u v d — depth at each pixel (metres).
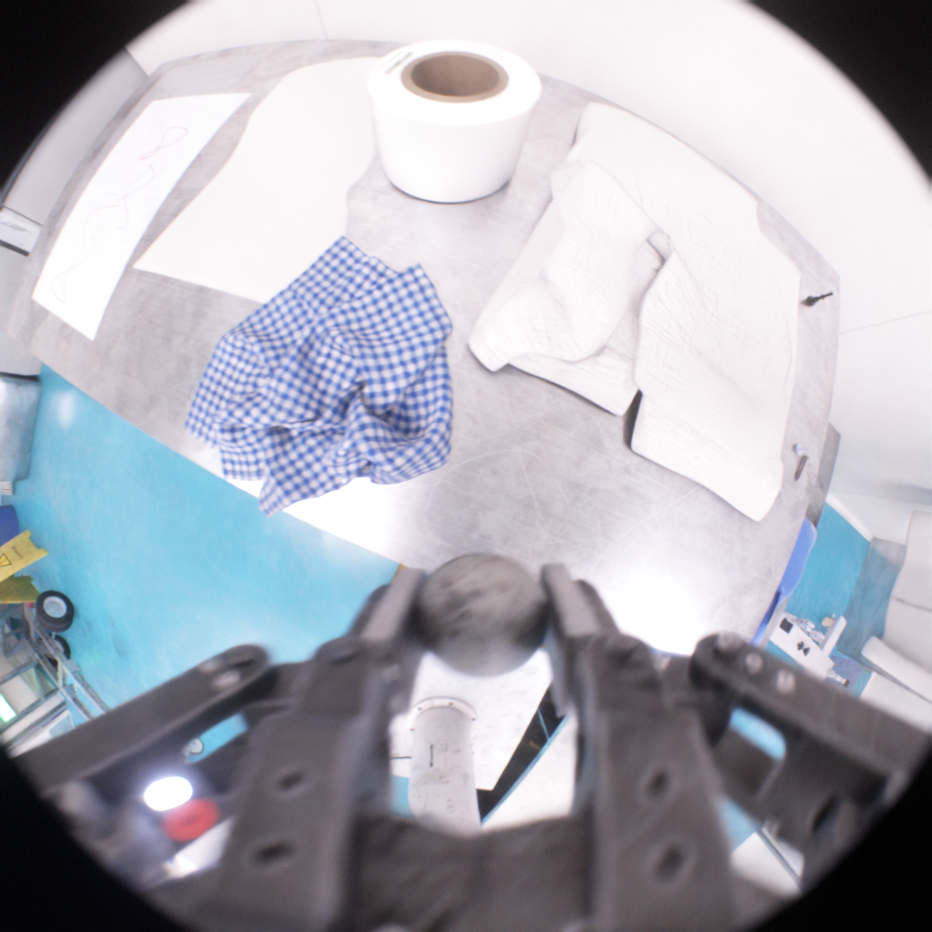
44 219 0.283
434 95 0.184
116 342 0.287
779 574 0.349
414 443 0.276
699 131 0.295
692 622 0.343
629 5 0.150
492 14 0.221
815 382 0.335
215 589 1.152
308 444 0.299
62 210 0.251
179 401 0.299
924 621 0.388
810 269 0.326
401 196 0.297
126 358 0.290
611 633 0.057
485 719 0.530
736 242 0.311
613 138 0.271
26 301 0.260
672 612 0.341
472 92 0.226
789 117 0.183
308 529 1.157
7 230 0.281
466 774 0.377
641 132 0.289
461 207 0.302
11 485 1.003
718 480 0.303
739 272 0.313
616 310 0.255
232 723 1.193
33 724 0.757
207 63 0.248
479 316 0.310
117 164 0.256
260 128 0.275
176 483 1.117
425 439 0.276
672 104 0.275
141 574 1.128
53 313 0.271
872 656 0.504
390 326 0.299
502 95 0.189
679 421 0.295
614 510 0.328
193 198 0.280
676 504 0.332
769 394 0.323
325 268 0.296
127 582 1.125
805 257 0.324
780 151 0.241
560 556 0.328
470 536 0.323
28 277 0.255
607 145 0.264
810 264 0.325
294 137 0.280
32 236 0.332
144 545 1.122
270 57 0.261
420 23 0.252
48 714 0.924
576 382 0.302
